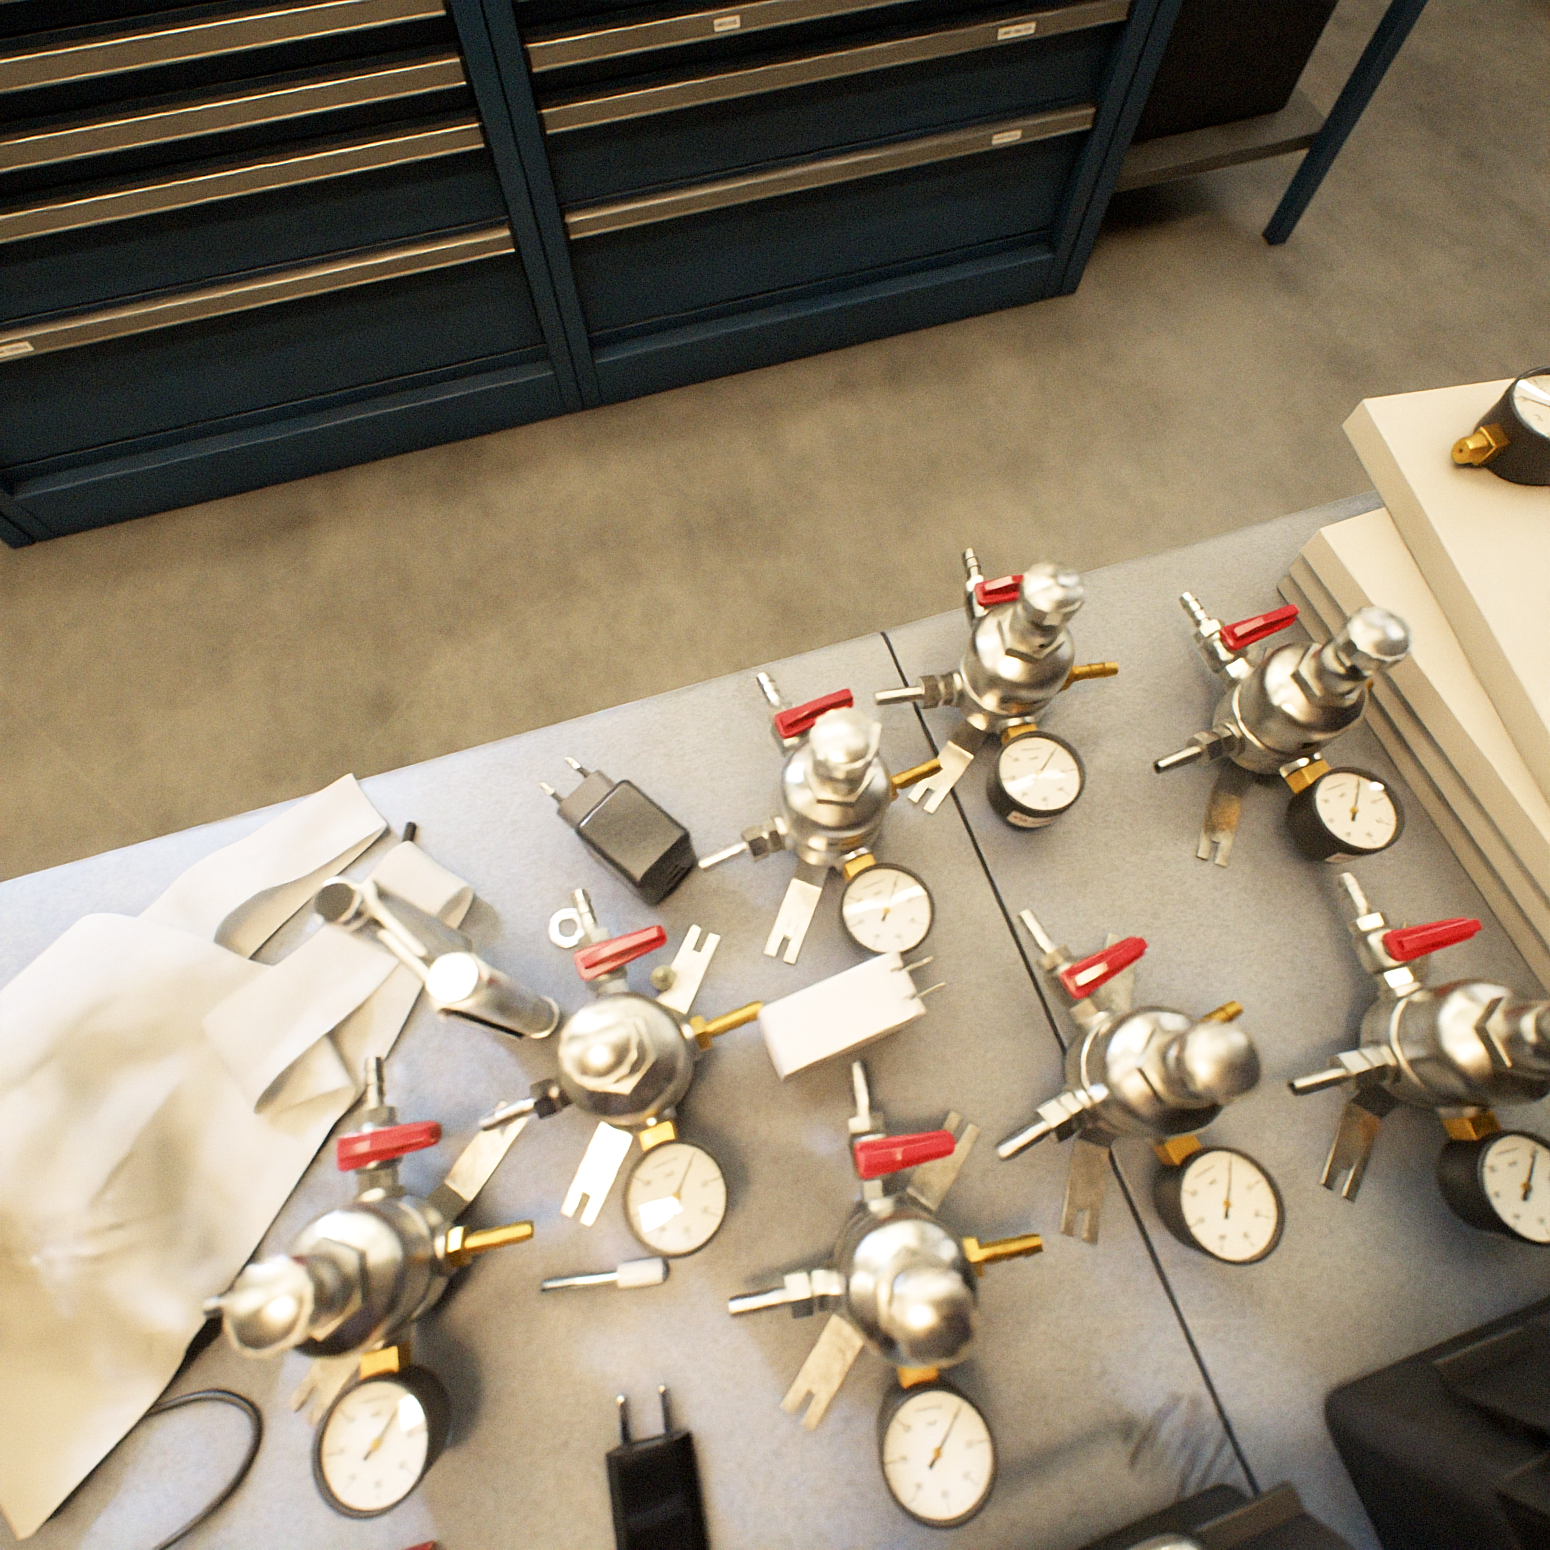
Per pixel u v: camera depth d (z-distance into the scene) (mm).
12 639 1423
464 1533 337
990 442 1598
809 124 1309
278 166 1119
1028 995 415
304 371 1405
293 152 1130
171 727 1367
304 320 1331
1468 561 419
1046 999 415
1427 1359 350
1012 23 1251
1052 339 1696
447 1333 361
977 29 1243
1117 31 1327
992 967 420
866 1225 320
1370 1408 331
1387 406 455
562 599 1463
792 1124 393
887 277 1604
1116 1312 367
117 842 1296
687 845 404
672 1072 330
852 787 353
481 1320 363
